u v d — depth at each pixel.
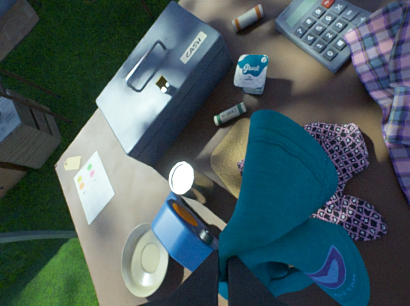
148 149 0.516
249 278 0.093
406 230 0.340
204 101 0.553
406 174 0.354
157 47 0.548
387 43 0.417
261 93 0.491
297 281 0.286
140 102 0.517
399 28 0.394
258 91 0.481
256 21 0.559
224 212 0.453
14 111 1.817
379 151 0.376
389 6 0.413
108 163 0.631
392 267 0.334
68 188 0.670
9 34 2.916
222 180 0.472
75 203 0.639
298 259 0.169
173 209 0.366
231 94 0.528
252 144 0.151
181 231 0.340
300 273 0.272
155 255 0.484
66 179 0.686
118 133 0.517
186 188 0.392
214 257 0.112
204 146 0.517
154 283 0.459
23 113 1.830
